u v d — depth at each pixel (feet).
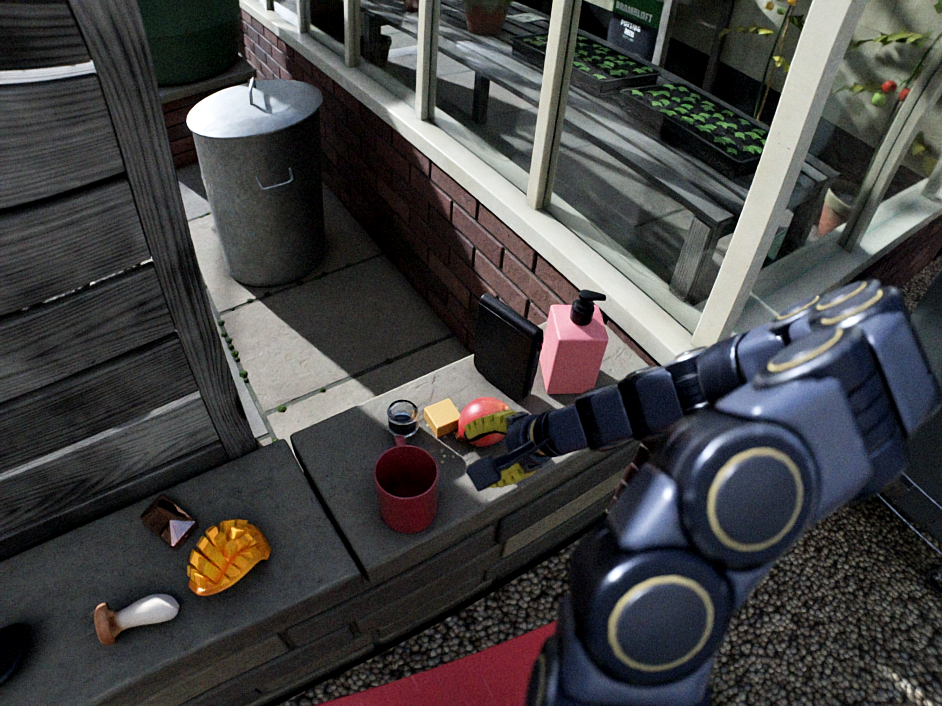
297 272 6.343
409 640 3.614
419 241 5.892
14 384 1.816
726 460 0.654
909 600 3.909
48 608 2.109
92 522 2.401
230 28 7.079
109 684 1.945
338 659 3.402
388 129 5.569
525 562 4.085
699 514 0.652
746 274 2.934
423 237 5.782
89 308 1.845
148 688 2.065
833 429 0.663
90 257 1.737
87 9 1.310
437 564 3.107
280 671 2.938
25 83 1.357
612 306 3.749
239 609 2.240
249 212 5.560
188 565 2.280
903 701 3.416
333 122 6.739
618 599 0.649
